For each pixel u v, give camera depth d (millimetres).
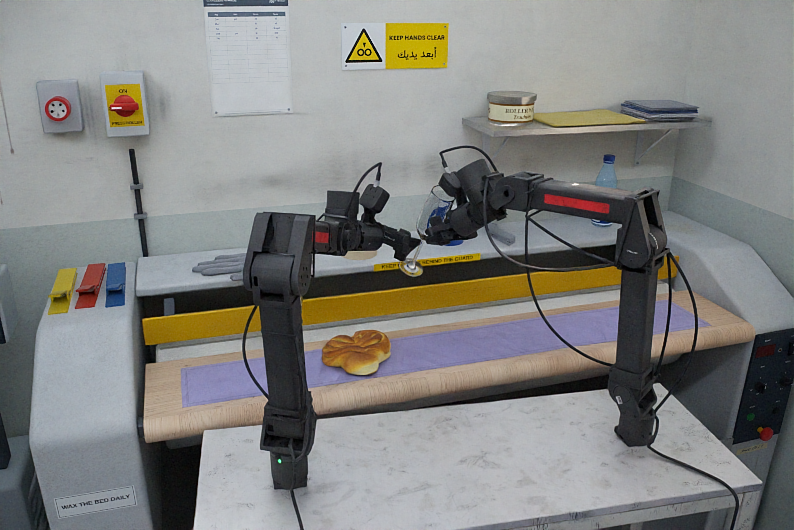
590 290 1921
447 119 1969
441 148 1995
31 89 1619
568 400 1380
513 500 1103
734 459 1200
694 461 1195
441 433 1274
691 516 2023
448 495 1113
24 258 1749
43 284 1787
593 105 2096
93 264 1710
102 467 1312
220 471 1164
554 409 1350
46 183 1703
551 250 1935
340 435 1265
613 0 1994
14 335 1809
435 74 1911
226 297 1907
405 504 1093
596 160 2168
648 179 2255
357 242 1324
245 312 1600
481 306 1812
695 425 1298
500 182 1265
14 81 1601
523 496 1112
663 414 1333
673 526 2109
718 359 1854
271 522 1051
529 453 1218
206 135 1782
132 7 1624
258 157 1843
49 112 1576
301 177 1899
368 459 1200
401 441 1250
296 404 1086
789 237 1848
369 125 1906
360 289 2025
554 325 1690
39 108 1598
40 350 1382
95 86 1660
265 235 1042
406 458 1203
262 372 1469
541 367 1524
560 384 2176
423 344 1593
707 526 1964
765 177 1906
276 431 1110
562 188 1193
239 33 1716
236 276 1658
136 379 1420
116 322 1456
